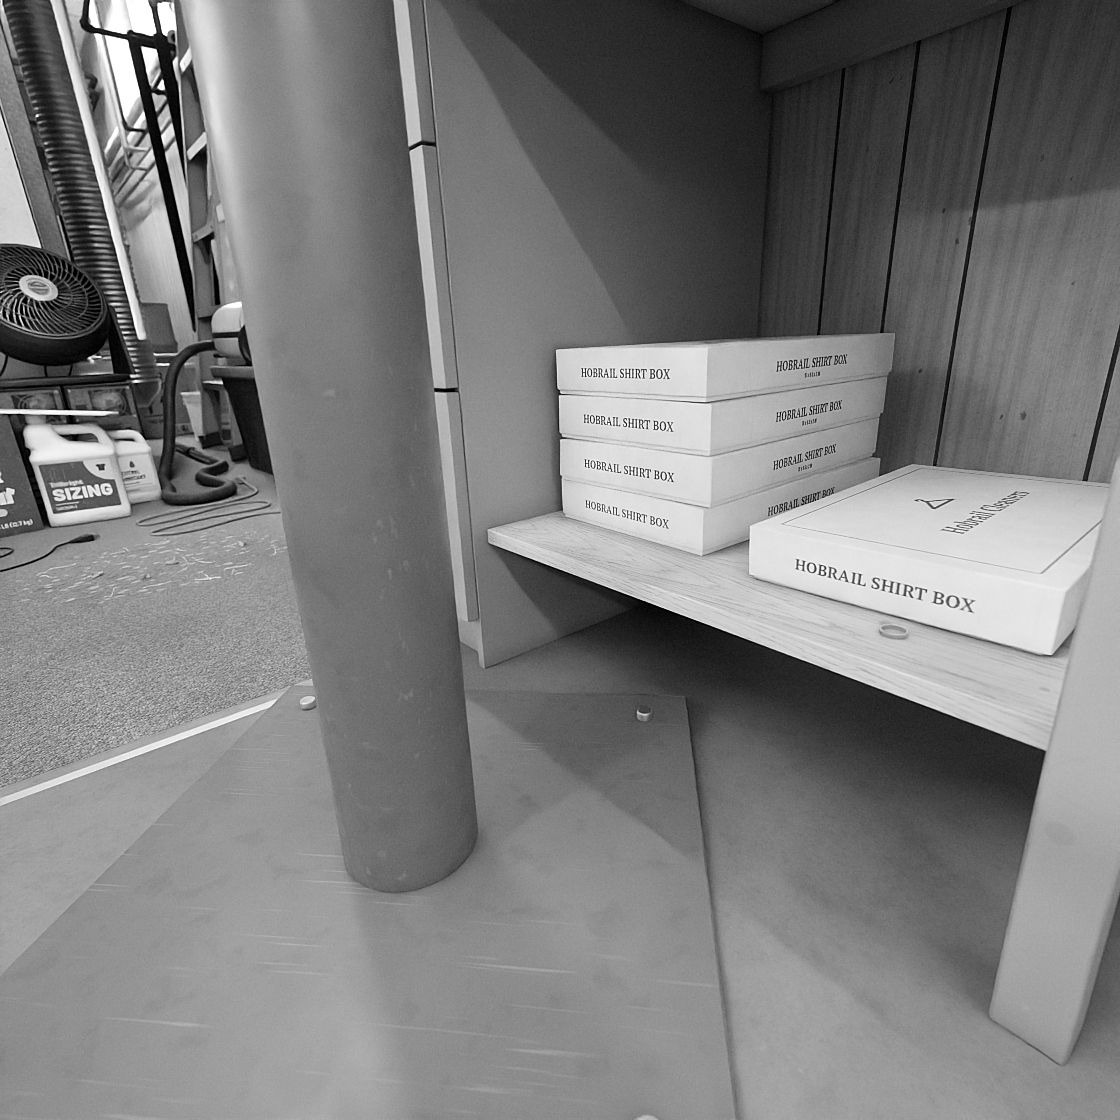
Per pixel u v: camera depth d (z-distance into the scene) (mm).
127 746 756
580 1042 407
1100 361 805
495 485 839
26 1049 423
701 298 1010
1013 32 799
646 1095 378
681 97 894
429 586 463
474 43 695
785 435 753
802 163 1021
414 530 443
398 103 389
